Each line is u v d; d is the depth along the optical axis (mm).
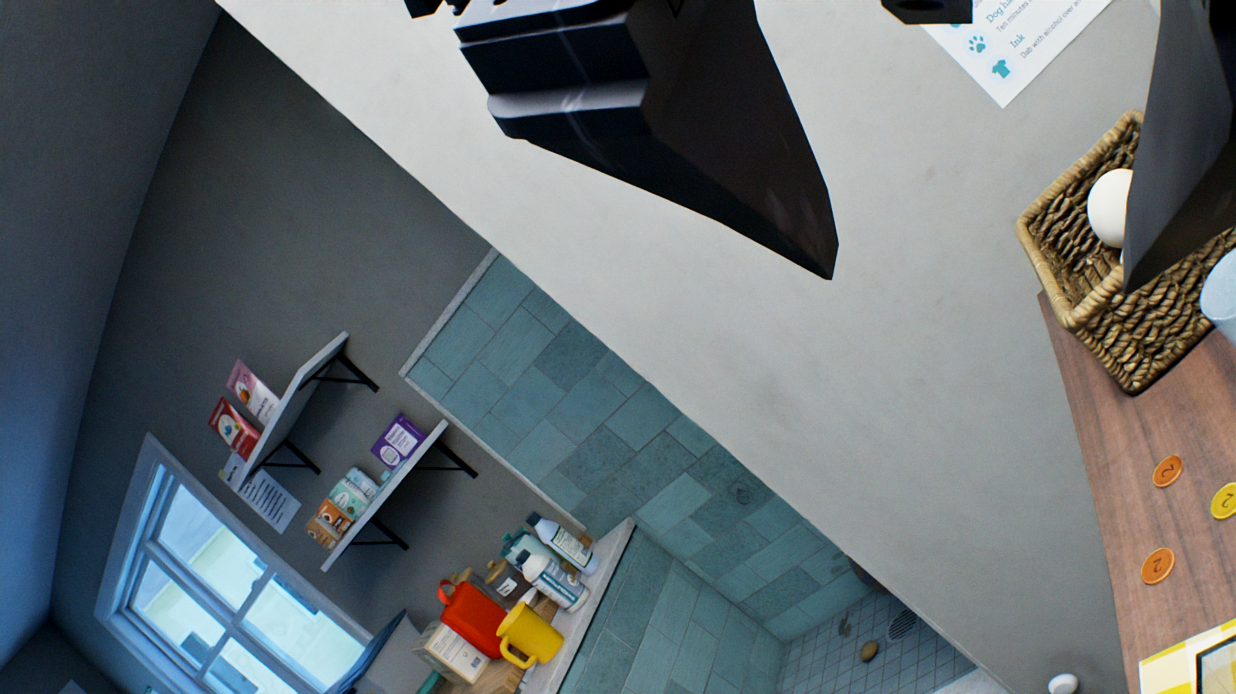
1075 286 669
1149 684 347
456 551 2383
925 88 742
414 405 2173
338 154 1897
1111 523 472
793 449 961
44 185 1609
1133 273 142
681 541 2111
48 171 1589
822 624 2102
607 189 883
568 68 125
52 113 1457
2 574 2817
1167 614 375
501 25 122
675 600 2042
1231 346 466
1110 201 628
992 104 729
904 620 1804
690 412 978
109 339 2476
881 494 955
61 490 2990
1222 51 86
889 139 775
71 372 2422
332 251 2028
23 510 2688
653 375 969
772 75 159
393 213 1927
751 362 926
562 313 1908
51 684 3676
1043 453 871
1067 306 543
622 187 877
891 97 756
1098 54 672
